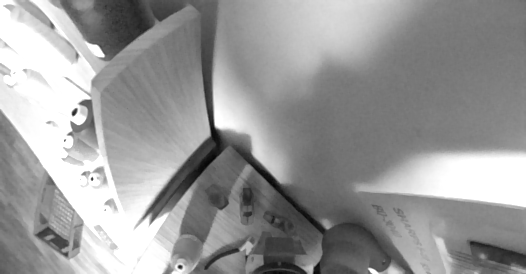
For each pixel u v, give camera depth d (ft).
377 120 0.354
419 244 0.188
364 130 0.405
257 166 1.432
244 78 0.497
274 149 0.881
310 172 0.834
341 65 0.286
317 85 0.368
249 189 1.166
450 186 0.357
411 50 0.189
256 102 0.593
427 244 0.176
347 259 0.803
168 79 0.338
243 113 0.742
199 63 0.397
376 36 0.199
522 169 0.197
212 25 0.316
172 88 0.392
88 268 2.171
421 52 0.182
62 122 0.393
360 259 0.819
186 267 0.830
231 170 1.163
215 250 1.183
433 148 0.315
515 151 0.189
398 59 0.215
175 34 0.210
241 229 1.256
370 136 0.409
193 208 1.076
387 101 0.298
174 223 1.023
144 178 0.697
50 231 1.428
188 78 0.421
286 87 0.433
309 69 0.337
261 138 0.866
